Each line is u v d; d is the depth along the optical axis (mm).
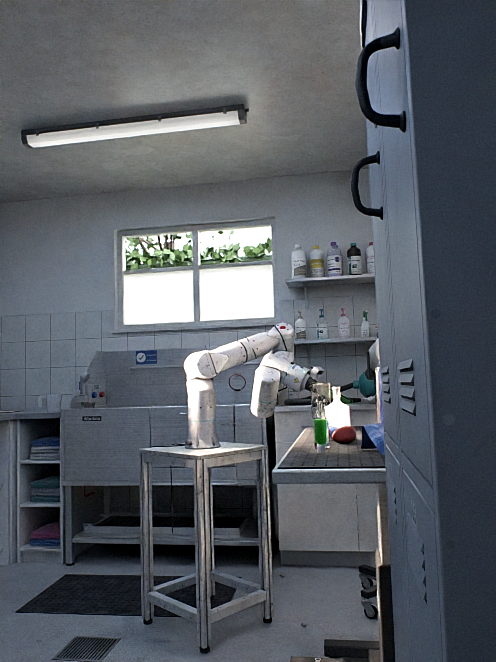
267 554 2392
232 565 3160
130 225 4042
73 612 2543
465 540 462
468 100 495
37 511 3533
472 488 465
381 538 1608
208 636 2129
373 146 972
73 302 4062
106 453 3235
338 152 3508
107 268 4042
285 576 2950
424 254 489
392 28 611
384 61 714
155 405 3852
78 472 3253
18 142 3207
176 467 3174
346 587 2761
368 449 1467
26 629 2384
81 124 2997
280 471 1203
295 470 1199
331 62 2508
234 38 2309
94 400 3633
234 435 3125
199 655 2110
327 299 3752
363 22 1011
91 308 4034
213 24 2214
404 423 696
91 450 3252
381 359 1039
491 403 469
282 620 2401
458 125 494
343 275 3670
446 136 495
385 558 1601
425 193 494
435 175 494
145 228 4058
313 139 3307
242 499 3724
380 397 1607
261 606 2385
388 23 646
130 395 3889
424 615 584
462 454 469
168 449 2423
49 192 4042
